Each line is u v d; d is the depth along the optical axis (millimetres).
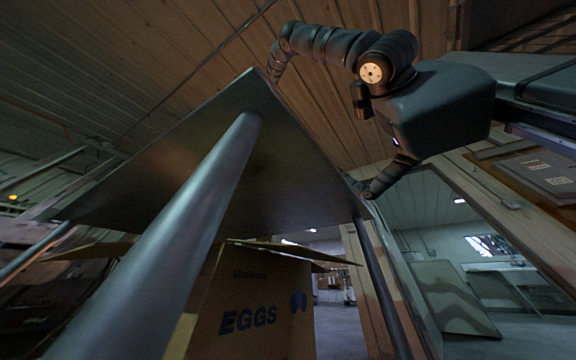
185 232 95
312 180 434
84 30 1178
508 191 1431
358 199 529
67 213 638
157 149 337
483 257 4036
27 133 1977
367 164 2490
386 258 1513
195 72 1393
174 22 1152
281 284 340
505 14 574
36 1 1068
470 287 3534
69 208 596
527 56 285
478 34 620
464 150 1890
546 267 1053
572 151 243
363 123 1863
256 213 633
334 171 400
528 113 266
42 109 1711
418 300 1518
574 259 1033
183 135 305
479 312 1744
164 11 1105
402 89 346
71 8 1094
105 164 1884
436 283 2050
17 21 1150
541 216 1229
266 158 360
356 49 323
